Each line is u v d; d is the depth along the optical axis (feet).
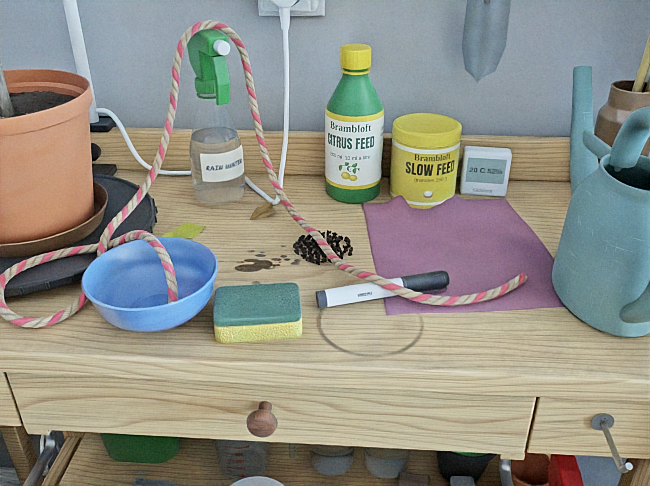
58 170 2.132
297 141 2.842
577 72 2.390
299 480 3.376
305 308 2.059
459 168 2.853
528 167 2.828
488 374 1.797
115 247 2.067
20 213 2.131
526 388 1.809
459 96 2.827
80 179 2.244
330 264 2.283
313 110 2.907
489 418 2.030
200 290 1.860
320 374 1.837
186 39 2.348
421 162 2.537
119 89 2.921
